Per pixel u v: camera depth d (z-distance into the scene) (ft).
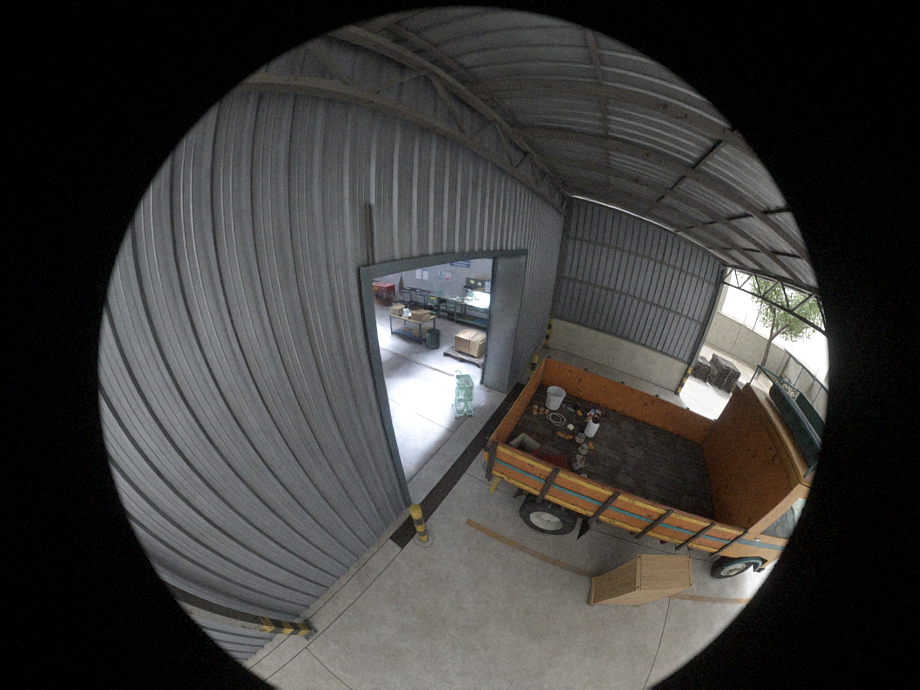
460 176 5.537
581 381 11.901
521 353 18.109
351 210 3.500
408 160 4.005
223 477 2.670
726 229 5.877
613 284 18.239
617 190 9.588
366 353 5.205
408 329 25.634
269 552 3.642
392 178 3.946
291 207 2.602
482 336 21.216
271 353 3.248
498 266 13.431
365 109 2.495
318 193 2.805
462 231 6.802
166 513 1.419
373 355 5.385
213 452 2.432
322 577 5.549
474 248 7.743
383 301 34.231
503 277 13.609
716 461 6.810
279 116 1.465
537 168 10.035
